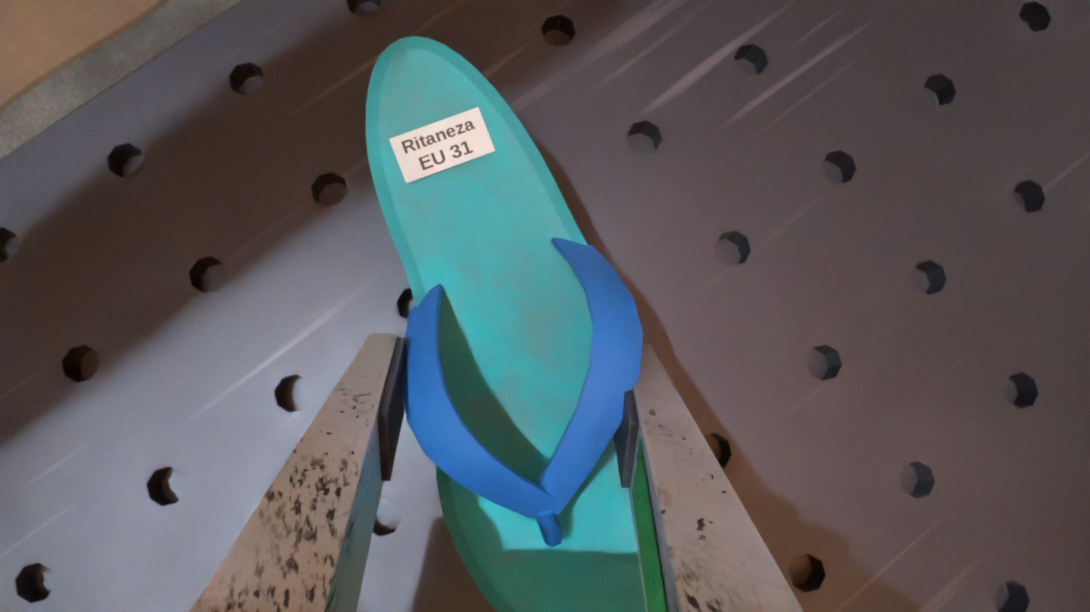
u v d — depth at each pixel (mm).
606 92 297
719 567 140
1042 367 289
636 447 180
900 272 292
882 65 304
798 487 279
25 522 265
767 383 284
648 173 293
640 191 292
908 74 304
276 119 289
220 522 268
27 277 277
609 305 195
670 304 286
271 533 141
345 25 296
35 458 268
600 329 189
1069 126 304
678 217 291
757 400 283
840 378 285
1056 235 297
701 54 301
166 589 264
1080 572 279
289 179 286
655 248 289
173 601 264
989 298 292
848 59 303
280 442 273
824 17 305
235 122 288
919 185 297
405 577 268
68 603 262
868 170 297
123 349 275
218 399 274
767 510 277
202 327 277
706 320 286
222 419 273
